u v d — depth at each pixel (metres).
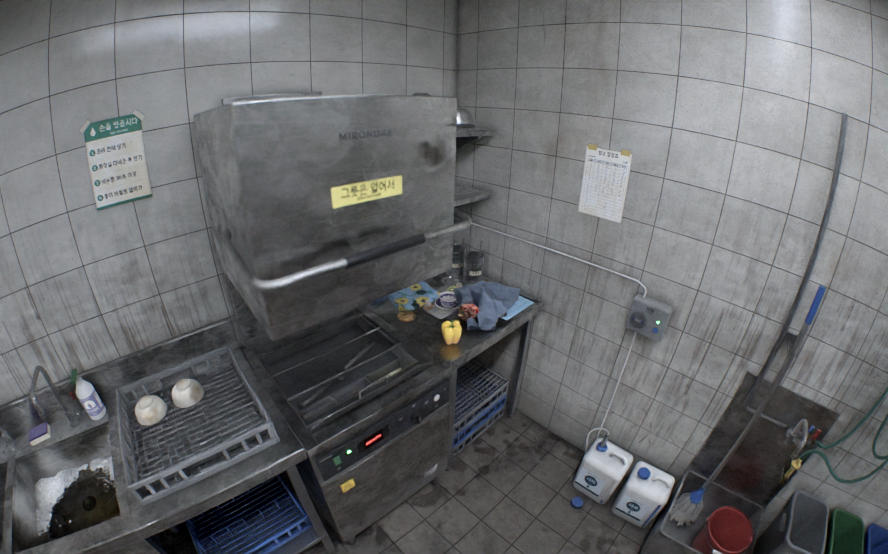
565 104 1.429
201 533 1.138
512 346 2.113
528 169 1.679
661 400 1.470
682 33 0.974
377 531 1.483
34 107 0.605
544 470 1.812
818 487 0.872
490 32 1.561
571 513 1.553
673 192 1.213
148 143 0.956
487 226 1.985
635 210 1.353
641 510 1.388
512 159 1.728
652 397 1.504
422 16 1.523
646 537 1.362
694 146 1.098
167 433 0.956
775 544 0.836
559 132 1.496
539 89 1.493
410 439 1.357
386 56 1.485
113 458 0.819
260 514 1.294
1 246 0.633
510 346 2.126
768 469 1.080
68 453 0.822
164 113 0.960
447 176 1.049
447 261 1.177
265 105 0.627
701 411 1.323
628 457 1.546
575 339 1.762
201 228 1.195
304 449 1.016
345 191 0.829
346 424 1.108
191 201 1.136
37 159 0.674
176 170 1.060
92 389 0.928
